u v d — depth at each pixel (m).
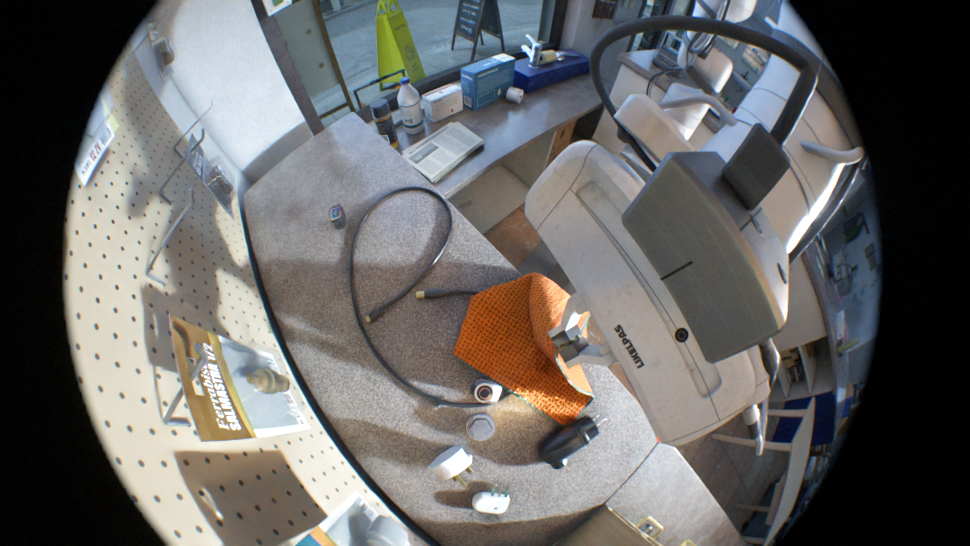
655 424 0.110
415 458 0.289
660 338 0.111
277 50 0.434
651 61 0.764
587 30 1.097
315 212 0.437
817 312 0.354
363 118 0.906
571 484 0.267
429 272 0.390
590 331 1.227
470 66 0.829
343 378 0.329
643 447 0.279
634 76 0.783
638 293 0.121
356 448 0.290
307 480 0.173
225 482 0.080
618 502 0.244
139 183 0.099
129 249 0.078
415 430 0.305
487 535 0.237
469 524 0.246
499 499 0.251
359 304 0.371
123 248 0.068
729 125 0.064
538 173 1.308
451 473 0.242
